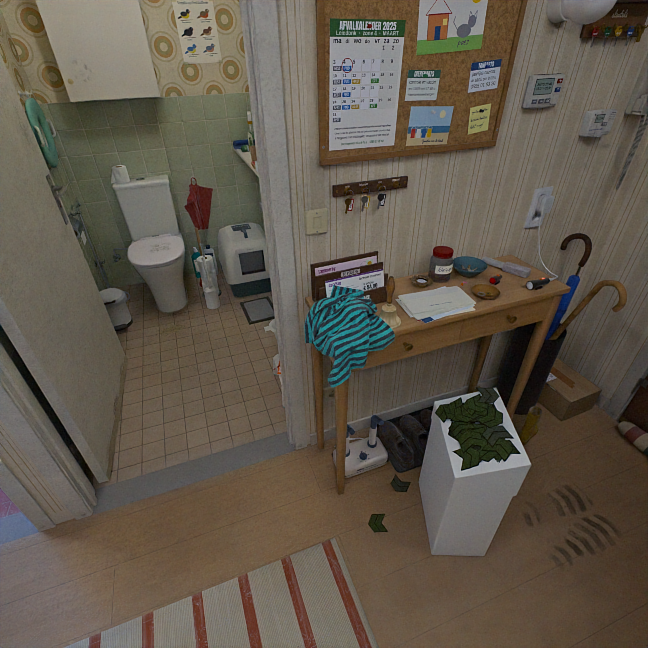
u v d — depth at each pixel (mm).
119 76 2283
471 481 1149
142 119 2575
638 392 1800
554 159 1431
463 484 1160
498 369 2068
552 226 1619
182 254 2588
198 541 1493
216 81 2609
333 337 1156
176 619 1286
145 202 2689
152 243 2666
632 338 1771
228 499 1630
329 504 1603
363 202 1220
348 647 1217
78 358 1627
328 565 1410
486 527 1305
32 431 1277
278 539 1493
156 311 2817
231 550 1464
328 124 1076
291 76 991
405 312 1272
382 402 1871
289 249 1242
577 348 2052
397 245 1396
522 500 1600
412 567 1403
